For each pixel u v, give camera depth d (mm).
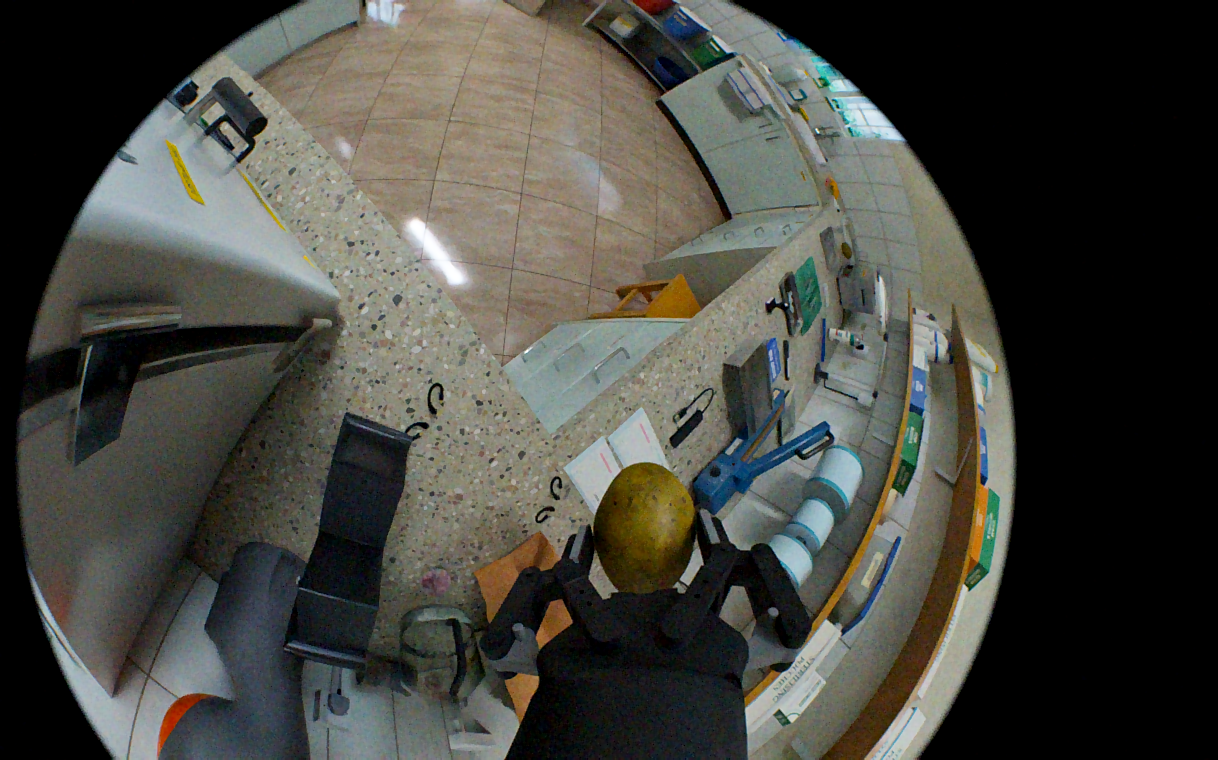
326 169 209
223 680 237
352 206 253
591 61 555
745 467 558
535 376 857
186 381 100
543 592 148
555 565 151
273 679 226
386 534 327
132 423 59
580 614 106
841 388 658
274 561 372
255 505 360
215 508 331
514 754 50
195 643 231
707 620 84
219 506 333
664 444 561
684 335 480
